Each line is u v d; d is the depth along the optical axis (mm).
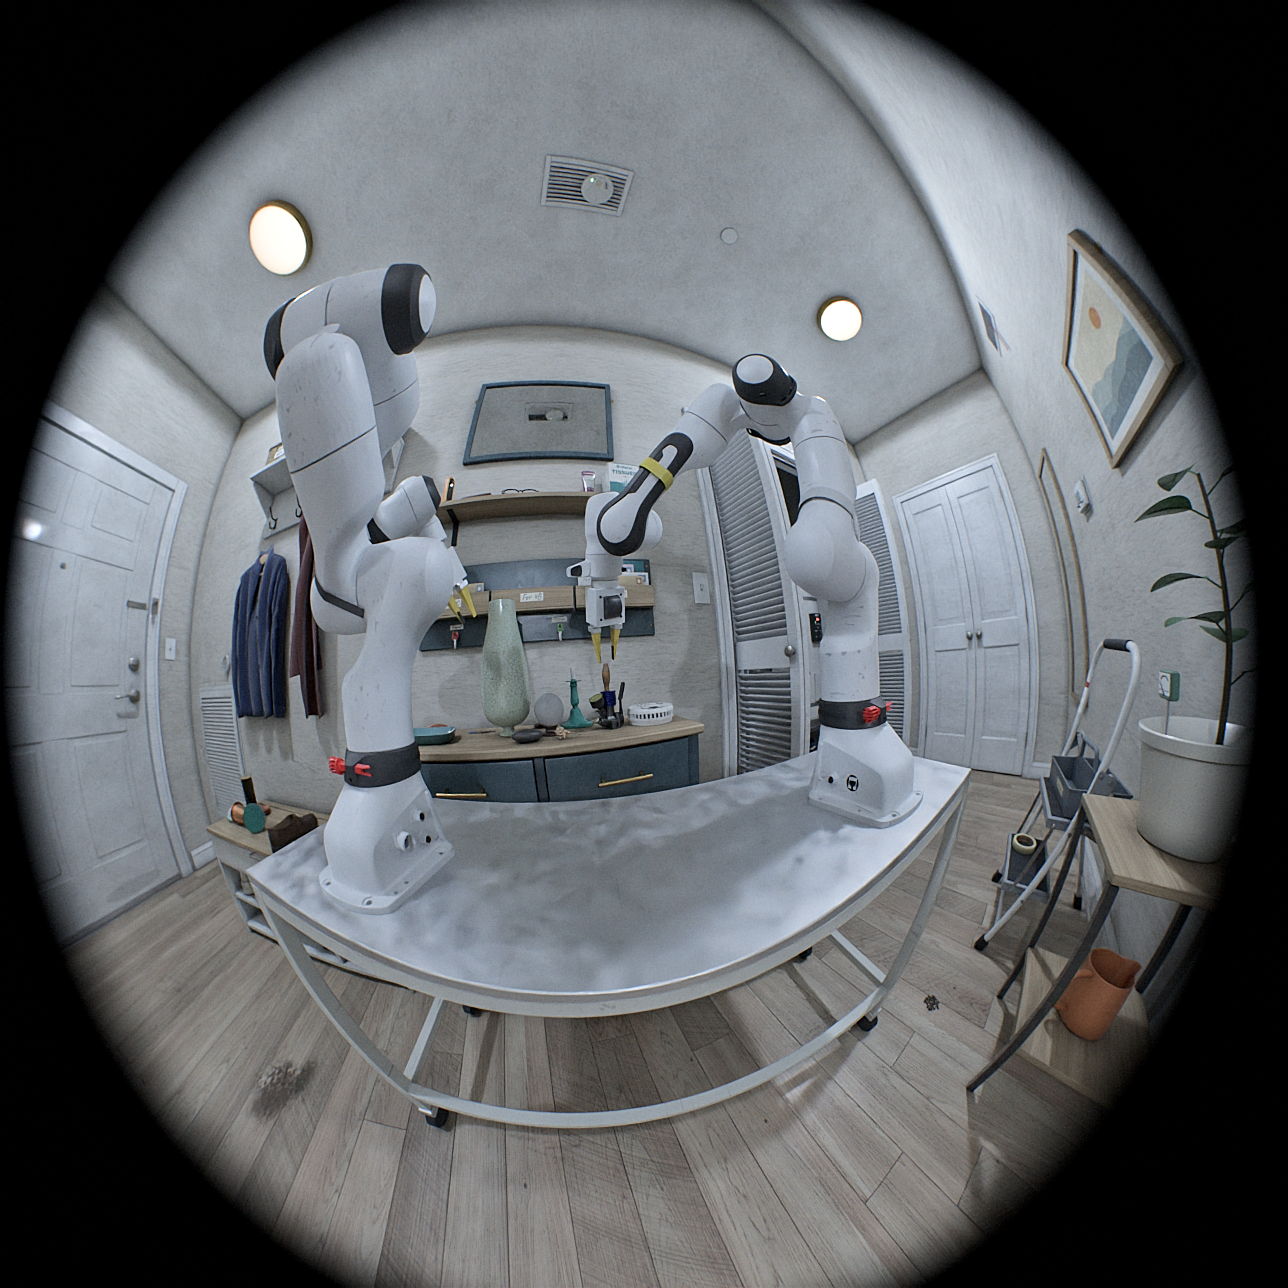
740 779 515
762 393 332
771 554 939
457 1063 206
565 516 974
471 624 858
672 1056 320
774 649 965
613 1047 359
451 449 836
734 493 1074
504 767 591
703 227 395
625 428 1058
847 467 309
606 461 1027
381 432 235
